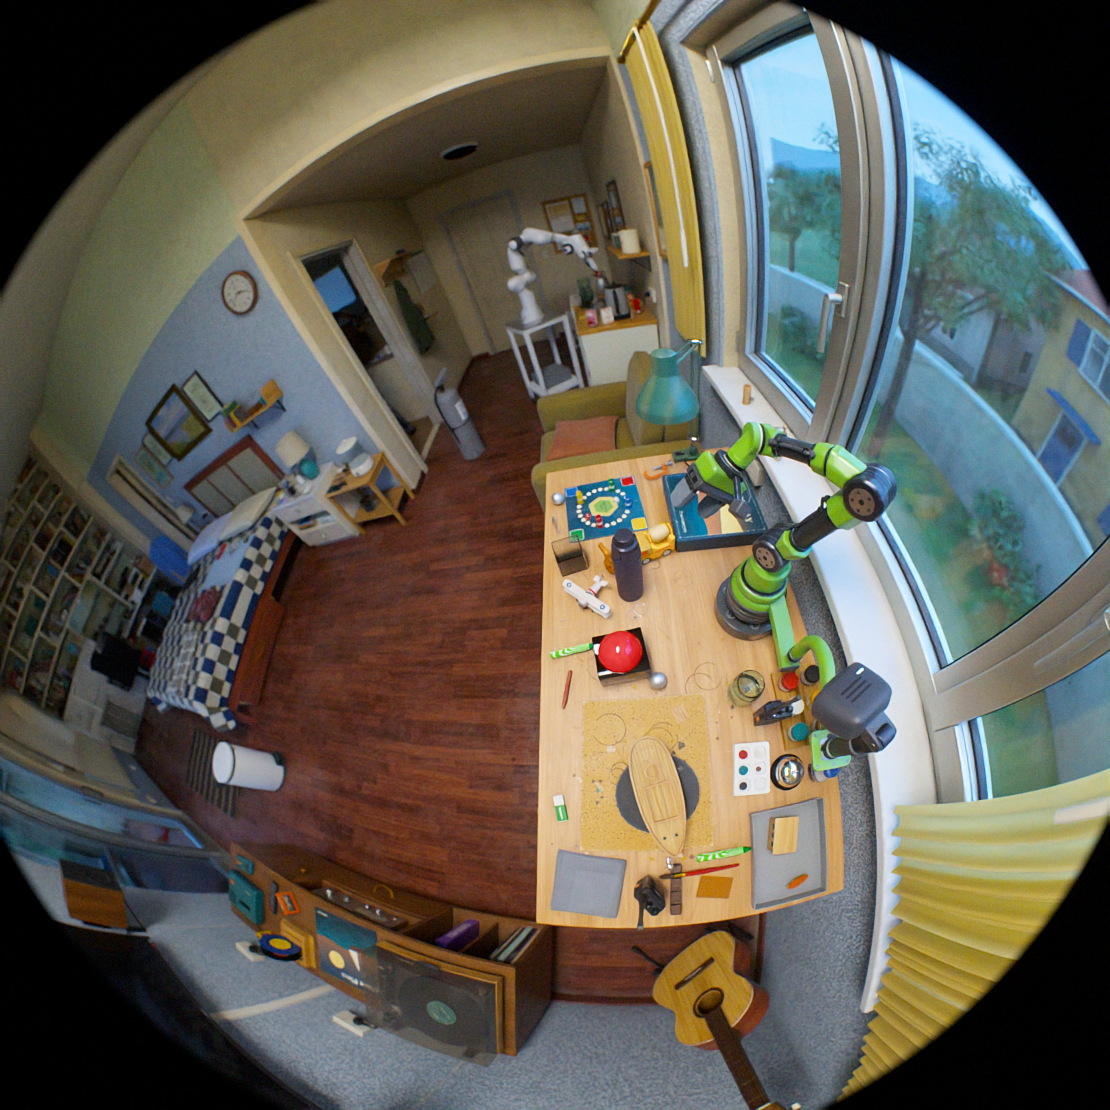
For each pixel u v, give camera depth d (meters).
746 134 0.327
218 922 0.512
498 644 1.779
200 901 0.571
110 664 1.765
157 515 2.889
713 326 0.986
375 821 1.348
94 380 1.043
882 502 0.303
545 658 0.883
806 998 0.249
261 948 0.438
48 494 1.289
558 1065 0.283
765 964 0.553
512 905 1.025
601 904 0.504
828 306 0.403
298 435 2.069
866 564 0.550
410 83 0.419
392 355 2.900
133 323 0.911
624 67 0.374
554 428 2.033
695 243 0.738
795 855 0.454
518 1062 0.293
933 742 0.318
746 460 0.497
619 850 0.576
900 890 0.186
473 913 0.930
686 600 0.870
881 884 0.235
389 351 2.902
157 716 2.204
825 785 0.519
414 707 1.682
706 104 0.304
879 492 0.301
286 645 2.191
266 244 1.001
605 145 1.190
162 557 3.026
